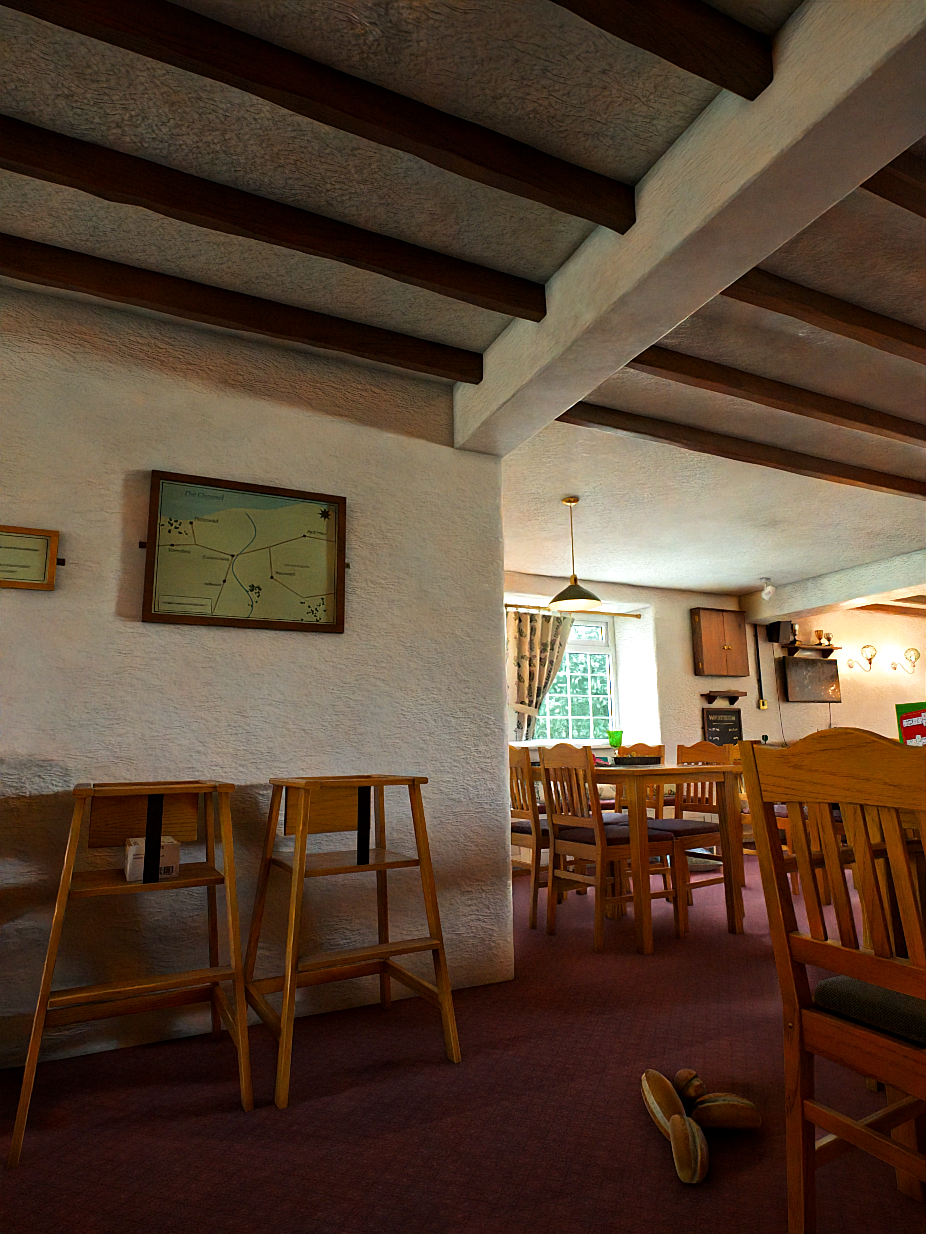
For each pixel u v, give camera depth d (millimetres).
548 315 2270
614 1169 1429
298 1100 1731
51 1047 1985
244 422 2524
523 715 5540
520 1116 1641
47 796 2080
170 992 2043
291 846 2354
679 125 1718
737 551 5128
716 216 1642
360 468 2692
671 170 1770
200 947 2189
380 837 2335
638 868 2963
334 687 2507
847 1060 1070
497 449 2901
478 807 2668
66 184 1729
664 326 2066
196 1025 2149
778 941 1170
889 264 2071
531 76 1586
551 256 2169
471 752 2693
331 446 2655
